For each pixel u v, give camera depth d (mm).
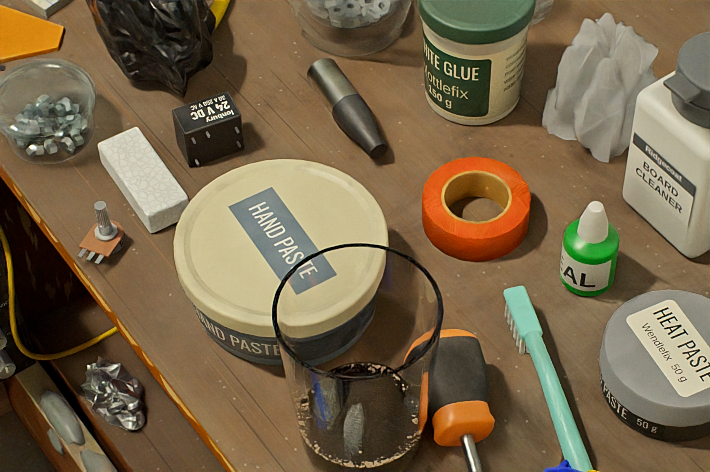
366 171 916
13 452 1162
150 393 1091
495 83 908
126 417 1066
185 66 926
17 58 978
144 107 951
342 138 932
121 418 1067
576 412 812
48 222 898
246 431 810
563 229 886
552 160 917
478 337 842
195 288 811
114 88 961
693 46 812
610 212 892
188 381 830
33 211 908
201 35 928
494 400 818
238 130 909
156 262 879
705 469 790
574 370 828
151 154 905
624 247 877
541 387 822
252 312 802
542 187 905
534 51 971
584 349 836
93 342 1112
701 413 779
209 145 913
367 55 973
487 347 838
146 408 1083
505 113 935
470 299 858
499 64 896
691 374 786
